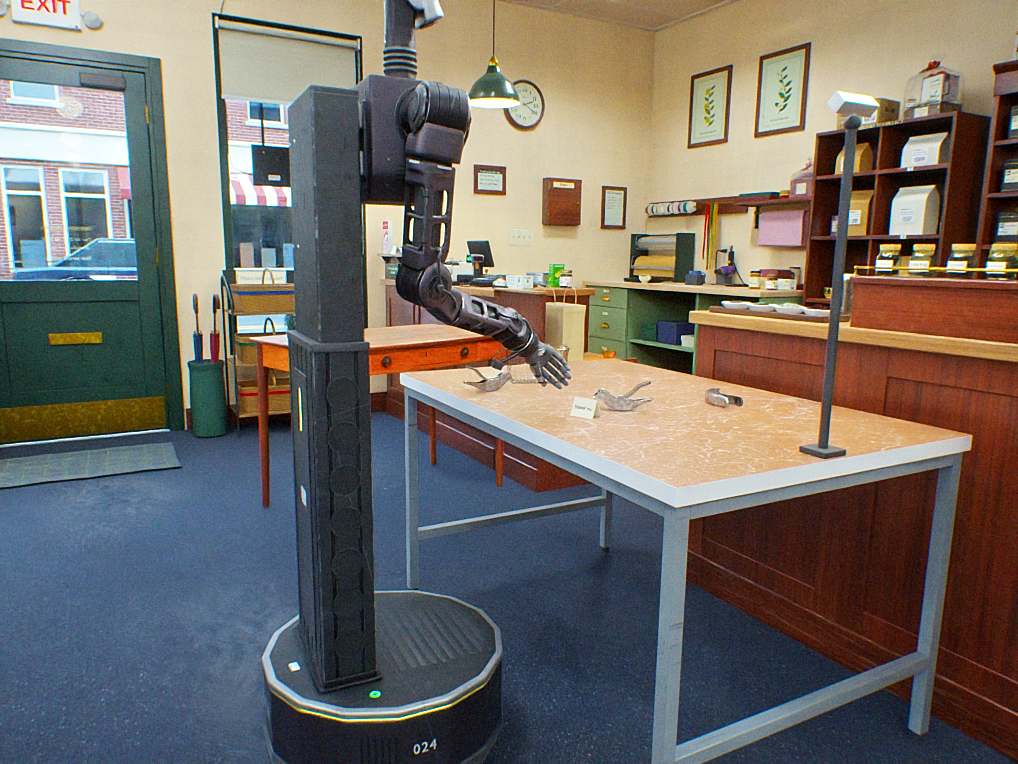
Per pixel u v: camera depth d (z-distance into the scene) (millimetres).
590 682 1919
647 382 1761
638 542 2862
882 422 1685
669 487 1206
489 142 5265
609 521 2743
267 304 4356
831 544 2021
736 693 1879
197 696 1837
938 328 1705
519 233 5497
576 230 5748
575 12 5371
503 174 5340
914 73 4061
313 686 1460
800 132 4725
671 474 1262
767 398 1955
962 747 1682
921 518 1798
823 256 4398
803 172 4567
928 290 1718
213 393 4330
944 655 1768
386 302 5007
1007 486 1622
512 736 1700
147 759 1608
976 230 3783
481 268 4354
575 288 3917
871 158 4106
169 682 1895
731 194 5264
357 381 1378
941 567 1619
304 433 1444
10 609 2267
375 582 2485
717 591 2399
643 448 1430
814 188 4266
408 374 2267
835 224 4314
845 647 1993
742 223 5197
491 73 4020
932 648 1655
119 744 1655
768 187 4977
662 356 5648
